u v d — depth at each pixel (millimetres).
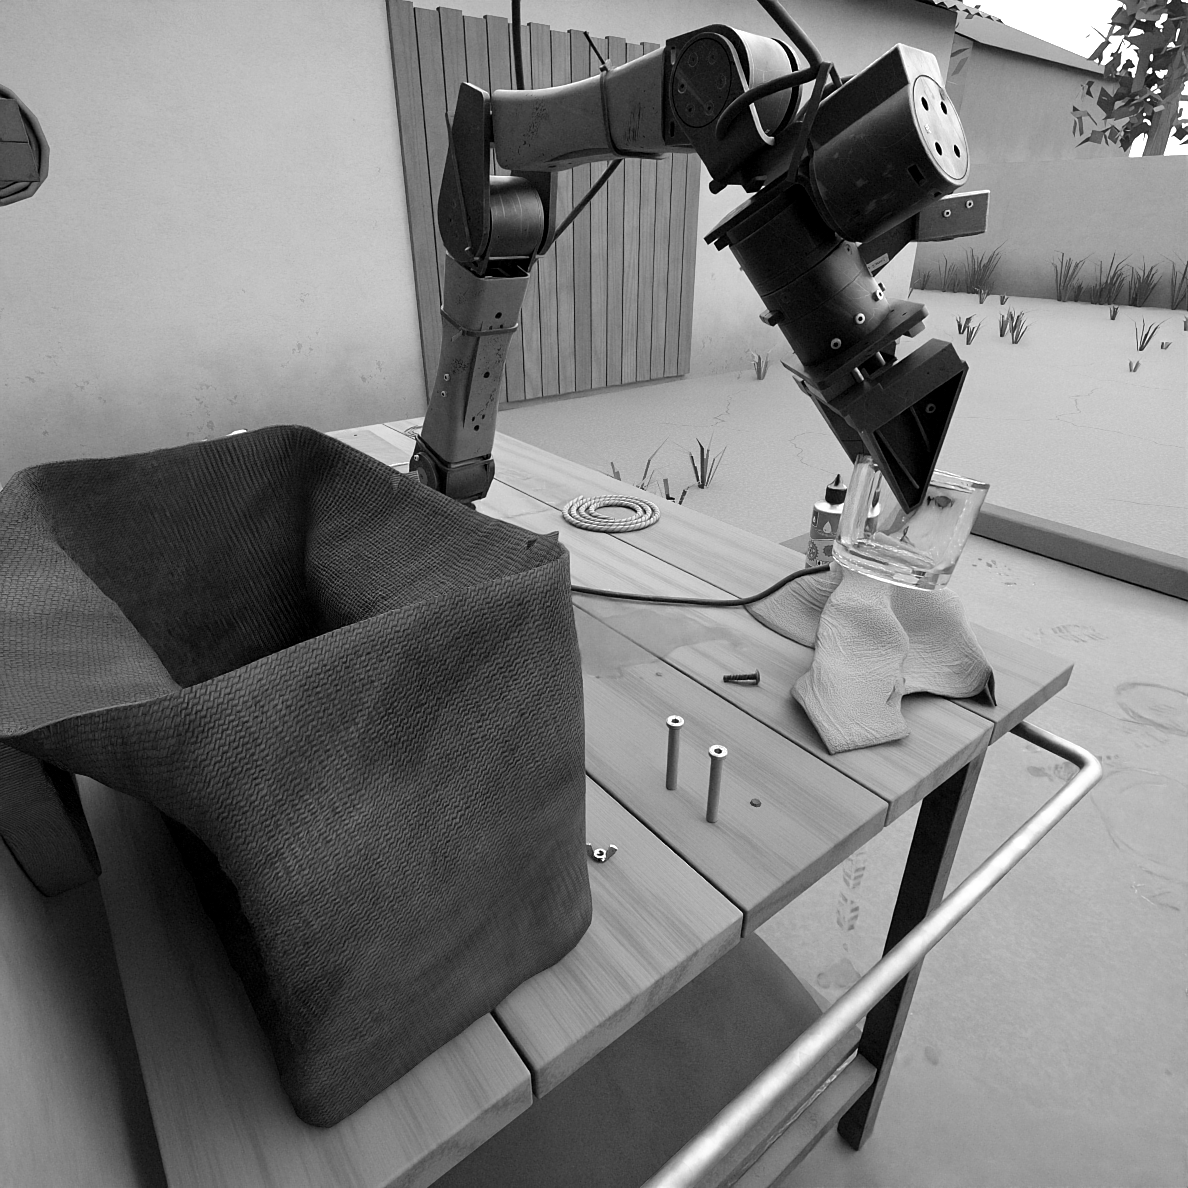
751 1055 899
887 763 552
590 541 925
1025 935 1346
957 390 433
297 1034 300
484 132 558
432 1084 348
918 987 1255
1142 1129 1061
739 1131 381
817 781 534
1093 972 1281
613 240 4985
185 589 565
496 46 4081
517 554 423
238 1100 341
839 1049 954
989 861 537
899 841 1548
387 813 297
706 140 434
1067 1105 1089
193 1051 361
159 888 448
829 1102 914
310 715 271
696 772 543
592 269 4966
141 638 468
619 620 745
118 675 410
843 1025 429
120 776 262
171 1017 376
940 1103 1091
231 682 249
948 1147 1040
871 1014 931
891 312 456
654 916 431
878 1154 1032
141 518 511
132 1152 341
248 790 254
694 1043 893
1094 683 2072
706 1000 938
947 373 426
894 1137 1051
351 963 297
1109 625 2365
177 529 537
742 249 446
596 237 4897
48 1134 224
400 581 493
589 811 507
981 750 599
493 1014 384
